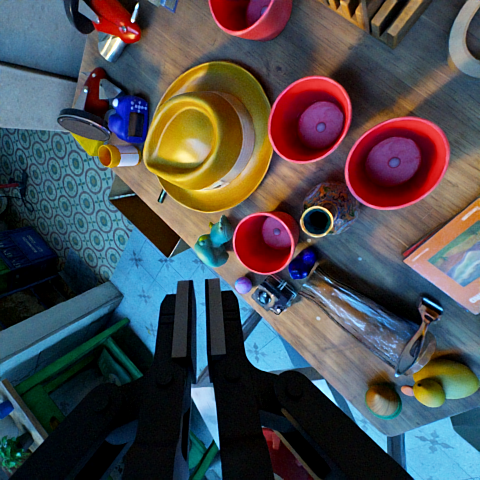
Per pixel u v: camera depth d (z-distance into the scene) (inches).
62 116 22.65
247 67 18.66
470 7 12.31
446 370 16.79
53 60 25.32
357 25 14.95
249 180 20.86
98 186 74.85
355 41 15.40
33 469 2.76
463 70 13.00
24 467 2.78
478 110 13.80
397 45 14.58
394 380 20.05
